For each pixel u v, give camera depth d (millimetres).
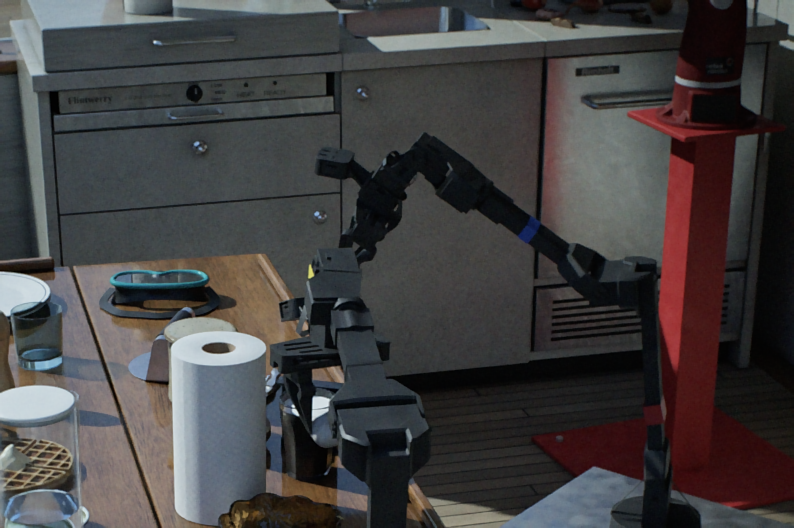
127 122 4188
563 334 4637
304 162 4311
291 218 4361
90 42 4085
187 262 3443
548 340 4636
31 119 4362
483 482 4193
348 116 4287
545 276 4557
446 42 4294
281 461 2622
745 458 4250
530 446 4368
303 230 4380
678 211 3976
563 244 2442
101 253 4302
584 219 4515
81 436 2709
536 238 2424
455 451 4351
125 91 4158
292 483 2555
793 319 4770
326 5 4220
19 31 4521
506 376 4728
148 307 3217
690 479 4154
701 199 3927
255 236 4362
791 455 4288
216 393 2355
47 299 3208
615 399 4615
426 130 4339
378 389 2021
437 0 4761
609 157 4461
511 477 4214
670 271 4048
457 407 4592
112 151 4208
